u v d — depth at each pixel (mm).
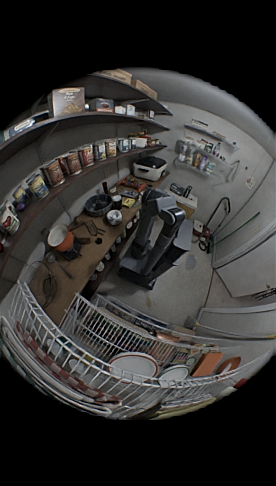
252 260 778
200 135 633
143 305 1290
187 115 437
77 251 654
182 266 1593
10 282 293
